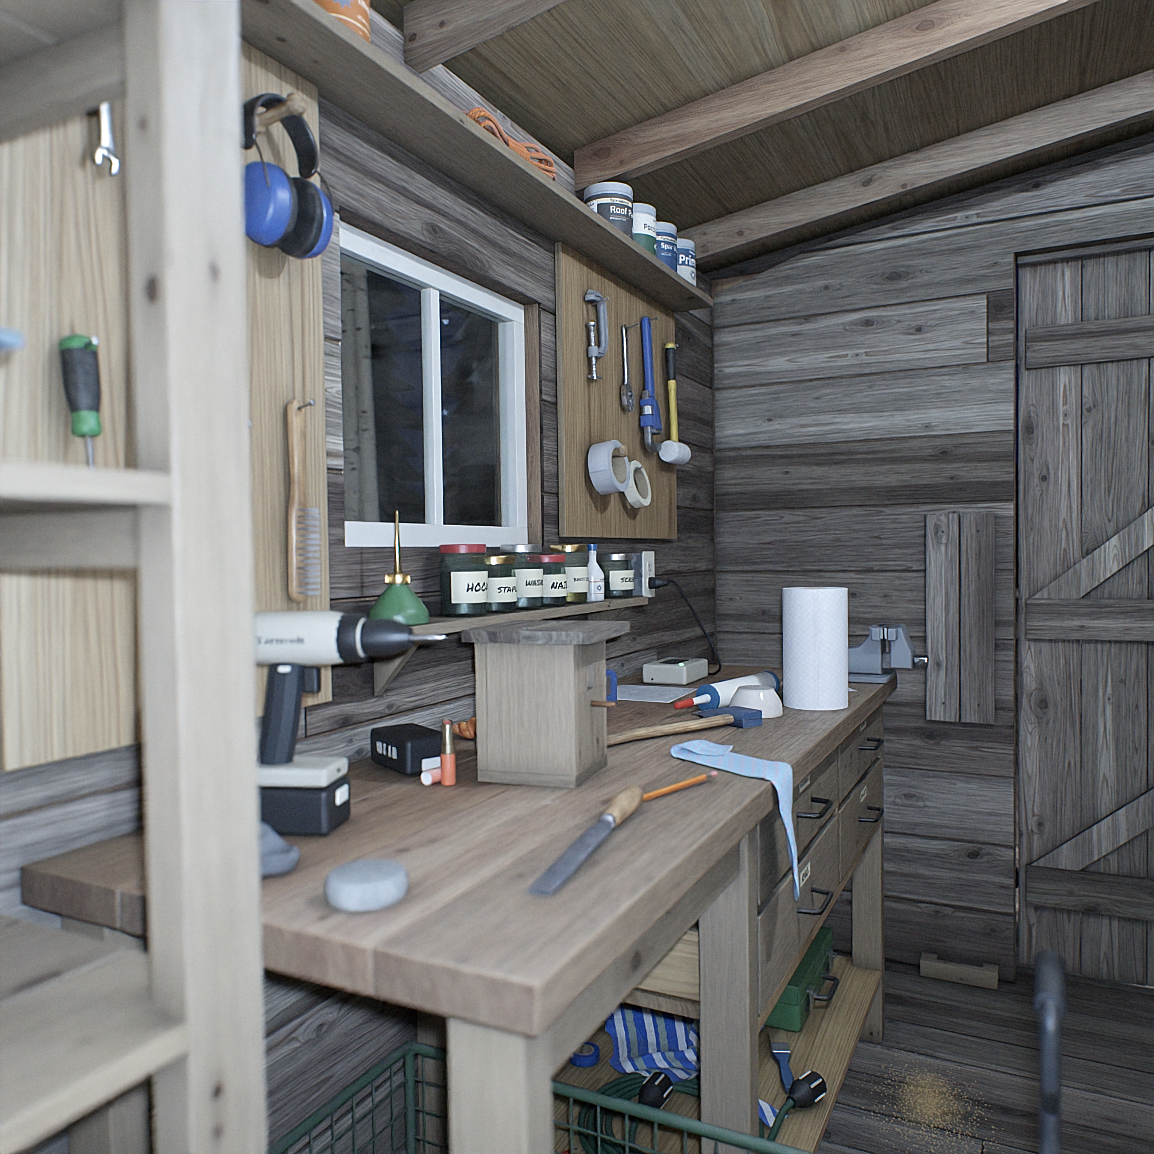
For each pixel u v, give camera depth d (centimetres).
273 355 119.9
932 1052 218.6
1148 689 244.2
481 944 71.6
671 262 221.4
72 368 92.4
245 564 64.1
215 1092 61.9
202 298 60.9
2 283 88.7
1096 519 248.3
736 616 284.6
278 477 120.7
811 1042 190.2
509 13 139.2
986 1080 206.8
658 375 239.9
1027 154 216.0
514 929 74.3
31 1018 61.0
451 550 149.0
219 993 62.1
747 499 281.9
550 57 166.3
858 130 210.7
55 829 95.6
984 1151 182.4
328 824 99.6
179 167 59.2
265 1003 121.5
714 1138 116.7
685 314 263.6
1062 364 249.1
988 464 250.9
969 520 251.7
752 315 279.3
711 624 284.6
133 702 101.5
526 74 170.4
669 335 246.9
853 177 231.8
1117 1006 239.3
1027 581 256.5
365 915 77.7
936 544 255.8
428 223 153.2
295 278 123.5
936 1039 224.4
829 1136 187.9
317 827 99.3
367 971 71.7
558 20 156.3
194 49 60.3
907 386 260.0
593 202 196.9
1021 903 259.9
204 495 61.0
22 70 68.3
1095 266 246.5
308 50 118.1
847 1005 205.5
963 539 252.6
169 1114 61.2
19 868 92.2
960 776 256.8
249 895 64.5
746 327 280.2
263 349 118.4
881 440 263.6
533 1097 70.3
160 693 60.2
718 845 101.1
